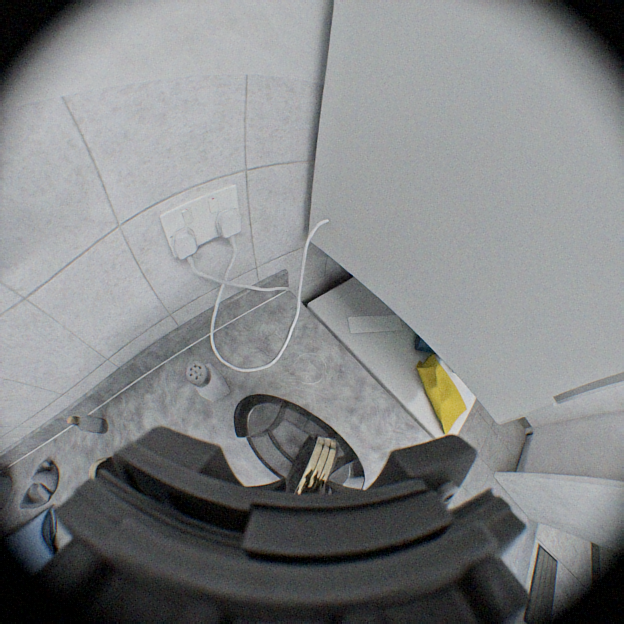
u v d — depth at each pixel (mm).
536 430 700
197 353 360
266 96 138
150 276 221
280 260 416
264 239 346
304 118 198
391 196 198
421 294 236
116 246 146
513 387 144
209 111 116
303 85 143
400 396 395
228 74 85
